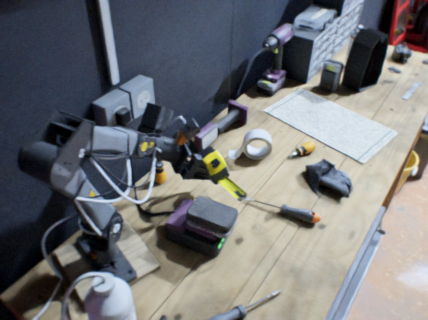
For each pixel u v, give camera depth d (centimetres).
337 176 122.7
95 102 100.2
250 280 98.9
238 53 154.7
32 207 96.9
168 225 104.4
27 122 86.9
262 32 165.2
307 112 154.2
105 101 100.6
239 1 141.2
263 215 114.9
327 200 119.9
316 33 164.5
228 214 100.5
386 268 216.5
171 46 118.7
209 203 103.1
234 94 164.9
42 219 101.1
